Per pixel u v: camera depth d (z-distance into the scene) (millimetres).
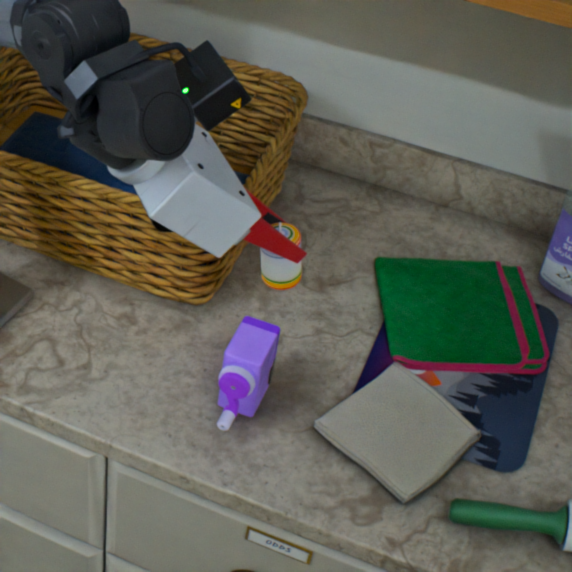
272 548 1118
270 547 1119
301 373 1226
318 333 1276
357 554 1047
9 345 1278
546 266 1300
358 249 1394
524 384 1187
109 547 1304
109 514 1260
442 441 1109
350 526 1053
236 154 1532
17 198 1350
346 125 1485
